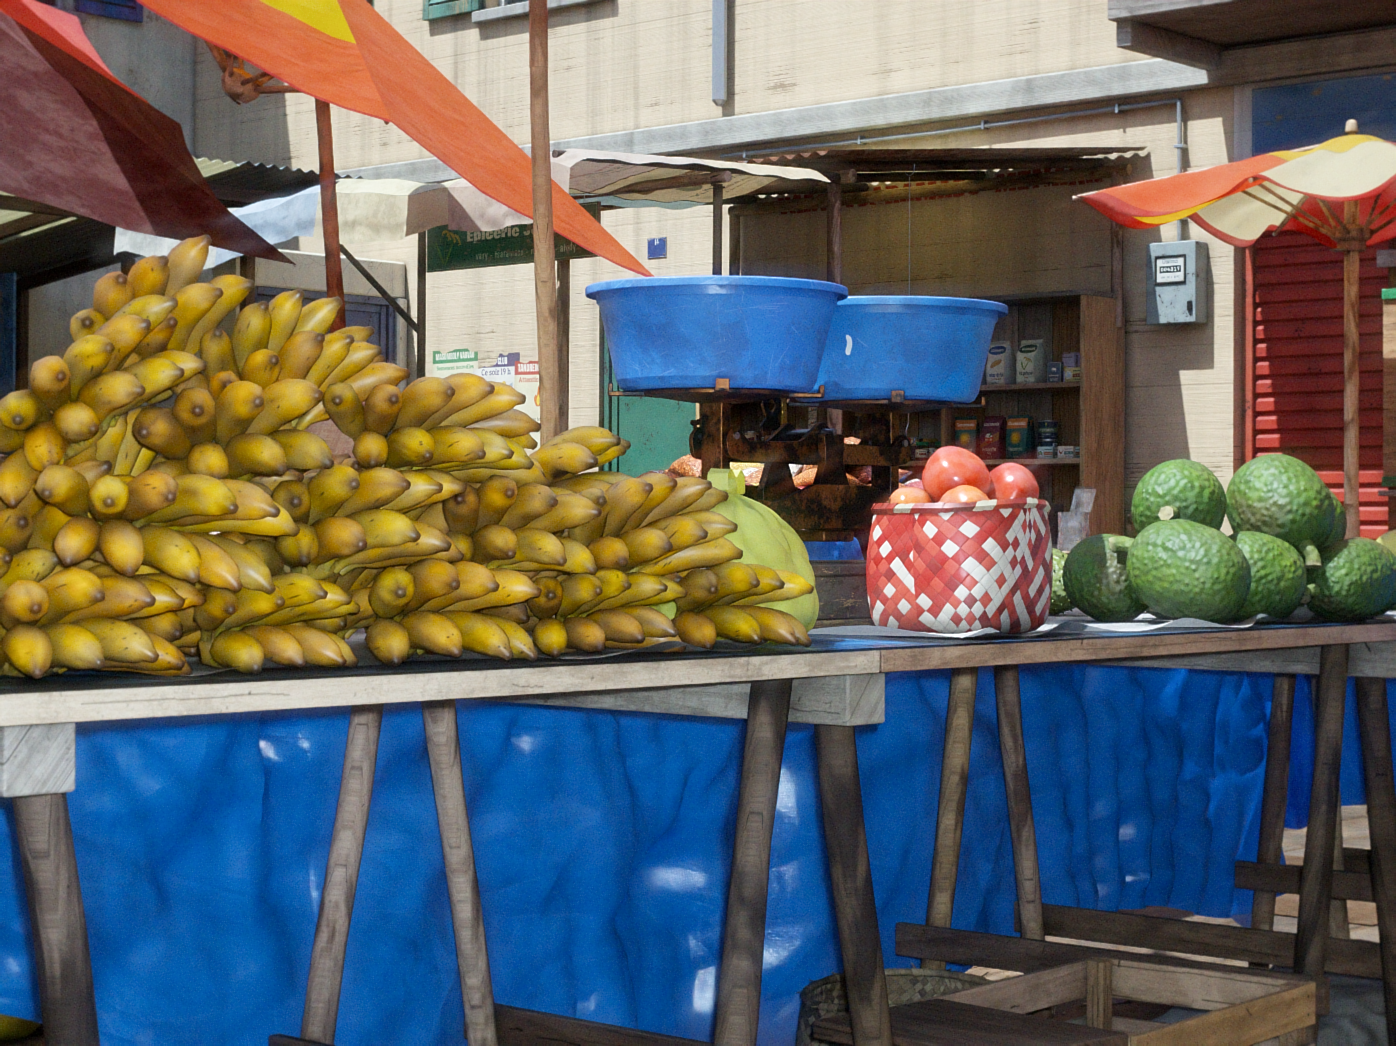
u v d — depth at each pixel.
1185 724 4.842
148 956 3.118
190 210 7.081
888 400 3.248
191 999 3.144
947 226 11.599
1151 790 4.755
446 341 13.820
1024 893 4.141
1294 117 10.403
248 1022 3.208
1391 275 9.132
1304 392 10.498
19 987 2.940
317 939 3.065
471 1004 3.237
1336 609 3.435
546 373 5.834
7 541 2.097
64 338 14.653
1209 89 10.700
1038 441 11.087
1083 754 4.562
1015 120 11.307
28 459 2.033
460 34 13.771
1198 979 3.522
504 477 2.338
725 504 2.747
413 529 2.200
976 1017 3.060
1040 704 4.466
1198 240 10.729
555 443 2.605
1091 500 10.745
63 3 14.756
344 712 3.307
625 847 3.691
